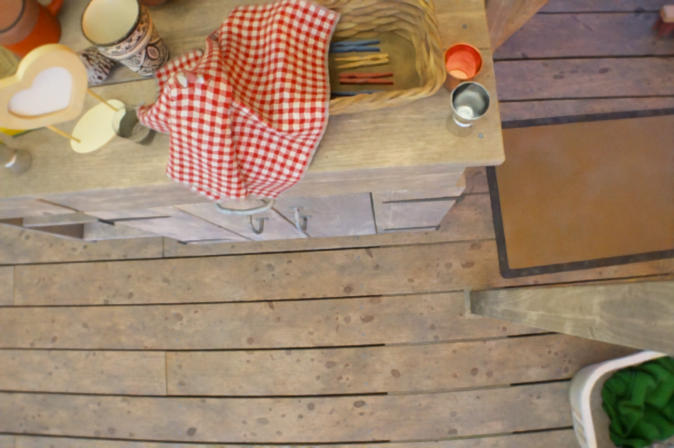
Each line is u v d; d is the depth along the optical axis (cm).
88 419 149.2
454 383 143.3
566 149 150.1
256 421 145.7
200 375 149.0
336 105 57.5
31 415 150.7
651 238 144.0
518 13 121.6
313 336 148.4
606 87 153.3
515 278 146.6
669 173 146.5
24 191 67.8
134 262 155.9
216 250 154.4
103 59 66.3
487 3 97.8
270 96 58.6
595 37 156.0
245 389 147.4
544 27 157.8
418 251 149.9
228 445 145.2
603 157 148.9
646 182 146.7
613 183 147.4
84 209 86.7
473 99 59.7
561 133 151.0
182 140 57.3
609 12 158.1
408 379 144.5
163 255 155.8
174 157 60.9
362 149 64.9
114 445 147.4
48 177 67.8
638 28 155.5
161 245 156.0
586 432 113.5
